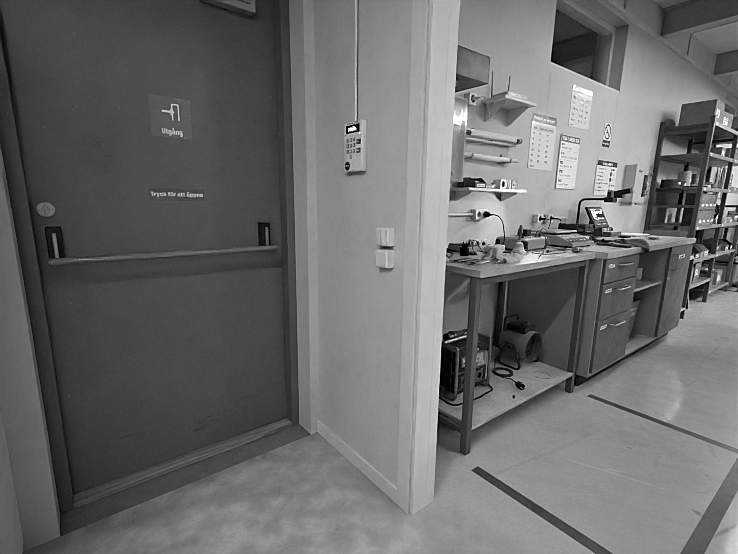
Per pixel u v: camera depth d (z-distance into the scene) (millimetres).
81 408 1552
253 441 1965
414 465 1481
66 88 1372
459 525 1477
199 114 1638
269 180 1867
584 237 2725
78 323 1500
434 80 1228
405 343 1424
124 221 1537
